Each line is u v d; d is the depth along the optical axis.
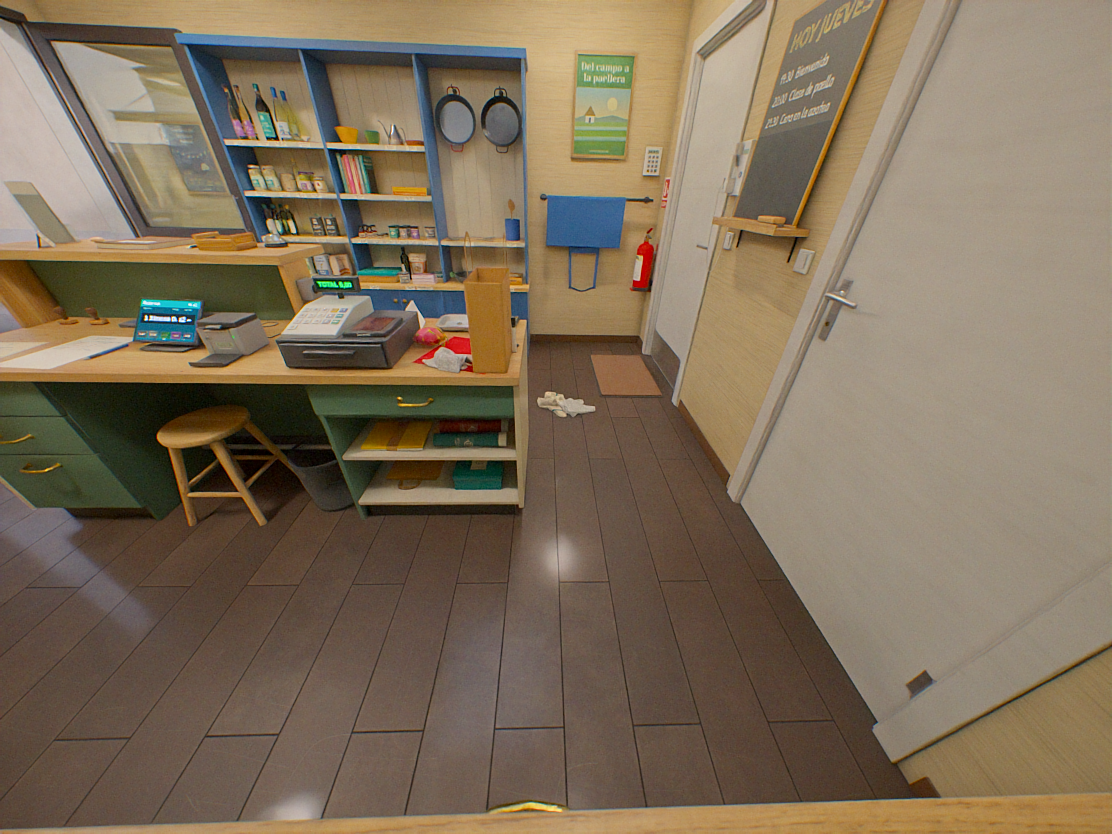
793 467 1.378
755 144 1.560
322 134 2.407
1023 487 0.719
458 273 3.045
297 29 2.342
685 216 2.534
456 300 2.925
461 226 2.981
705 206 2.221
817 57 1.226
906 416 0.952
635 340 3.586
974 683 0.777
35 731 0.972
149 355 1.268
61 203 2.831
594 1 2.308
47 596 1.285
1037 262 0.701
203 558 1.429
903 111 0.949
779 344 1.447
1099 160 0.624
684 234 2.550
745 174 1.677
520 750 0.964
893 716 0.956
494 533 1.568
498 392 1.249
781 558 1.444
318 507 1.642
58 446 1.326
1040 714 0.684
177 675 1.089
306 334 1.161
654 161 2.760
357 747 0.961
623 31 2.387
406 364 1.258
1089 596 0.615
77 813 0.849
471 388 1.238
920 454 0.916
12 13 2.149
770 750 0.976
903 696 0.955
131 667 1.104
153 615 1.237
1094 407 0.627
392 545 1.502
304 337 1.166
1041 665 0.673
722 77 2.019
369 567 1.413
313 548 1.481
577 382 2.828
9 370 1.145
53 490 1.444
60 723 0.987
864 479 1.074
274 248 1.472
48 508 1.625
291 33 2.351
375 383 1.193
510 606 1.296
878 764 0.958
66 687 1.057
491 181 2.814
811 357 1.290
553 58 2.450
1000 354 0.757
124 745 0.952
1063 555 0.664
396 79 2.475
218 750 0.949
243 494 1.503
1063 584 0.663
